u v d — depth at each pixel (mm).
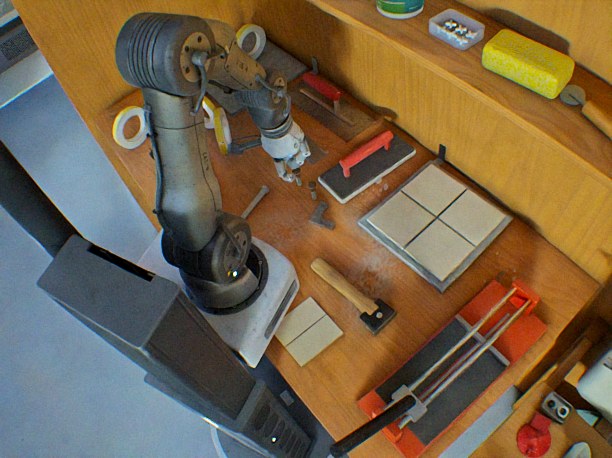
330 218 1116
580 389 872
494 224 1023
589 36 633
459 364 869
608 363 684
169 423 1671
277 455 1057
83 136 2647
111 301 517
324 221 1106
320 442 1354
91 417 1711
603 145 588
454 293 970
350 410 866
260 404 836
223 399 714
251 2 1488
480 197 1078
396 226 1055
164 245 681
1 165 483
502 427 877
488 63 679
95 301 519
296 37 1397
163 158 571
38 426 1705
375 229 1069
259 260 797
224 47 560
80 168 2497
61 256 562
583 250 923
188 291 788
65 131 2703
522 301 883
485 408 831
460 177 1134
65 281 540
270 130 779
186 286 794
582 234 900
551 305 923
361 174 1155
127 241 2169
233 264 699
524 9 704
